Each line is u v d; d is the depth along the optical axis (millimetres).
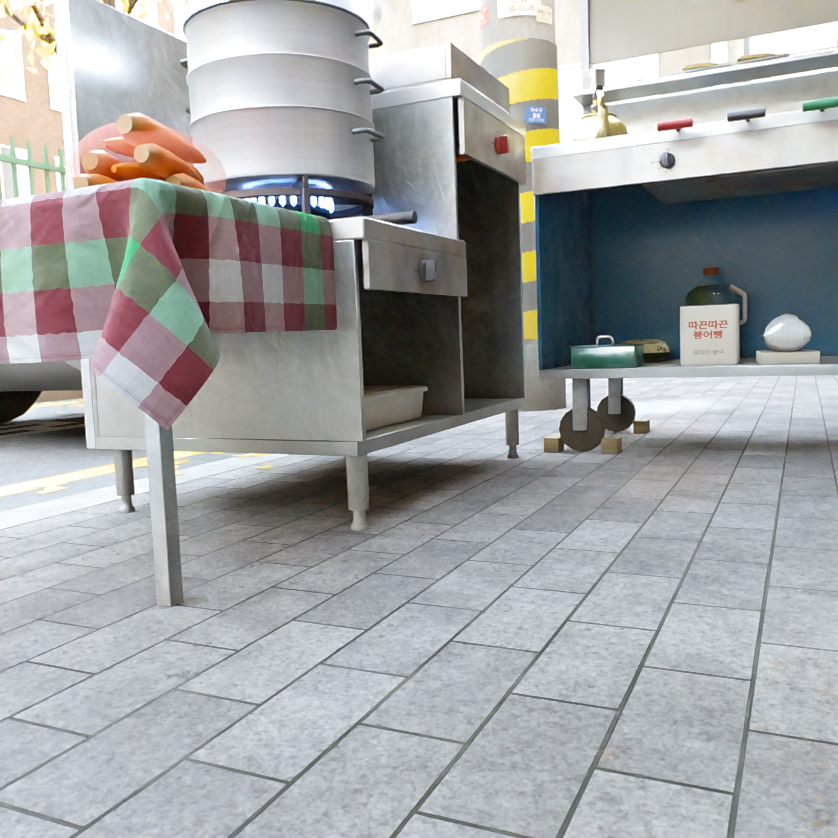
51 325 1034
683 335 2103
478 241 2150
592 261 2646
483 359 2176
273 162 1451
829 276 2365
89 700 760
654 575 1078
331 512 1553
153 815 569
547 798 571
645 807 556
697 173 1957
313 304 1280
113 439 1590
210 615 986
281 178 1490
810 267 2383
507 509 1520
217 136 1475
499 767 615
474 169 2135
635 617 924
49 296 1029
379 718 702
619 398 2573
